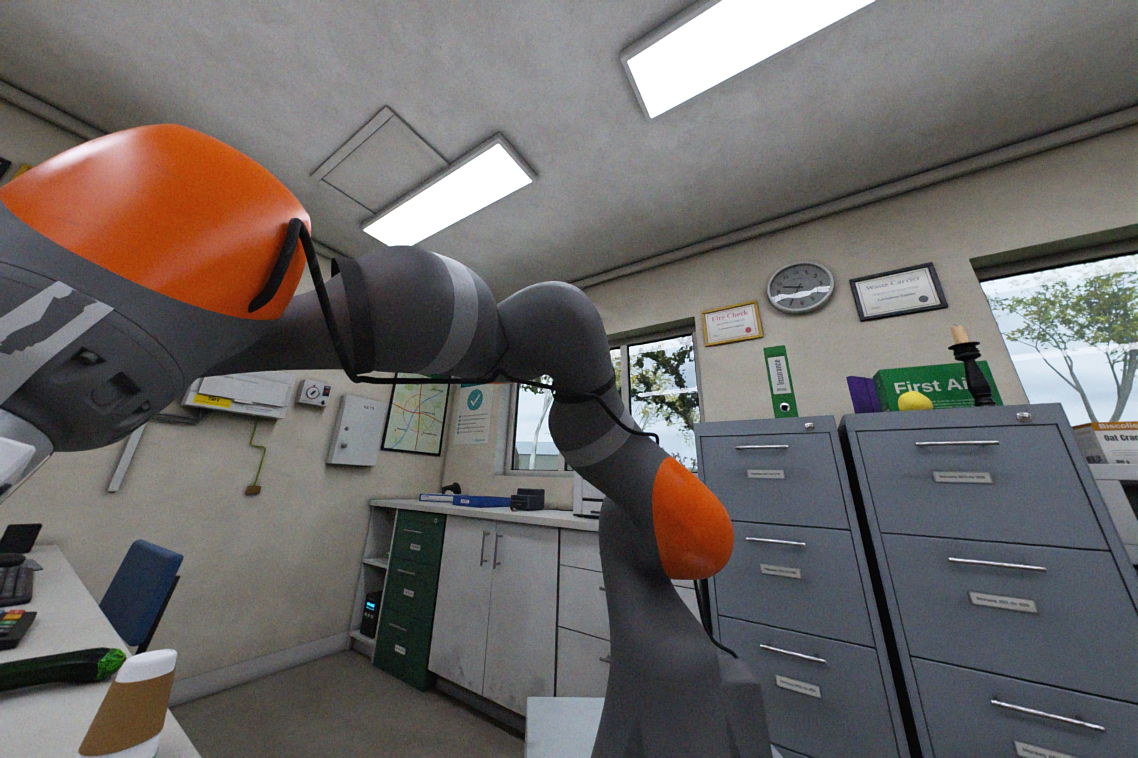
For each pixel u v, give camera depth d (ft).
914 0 3.850
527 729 2.120
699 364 7.121
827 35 4.173
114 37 4.472
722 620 4.099
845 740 3.329
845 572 3.656
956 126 5.130
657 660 1.738
